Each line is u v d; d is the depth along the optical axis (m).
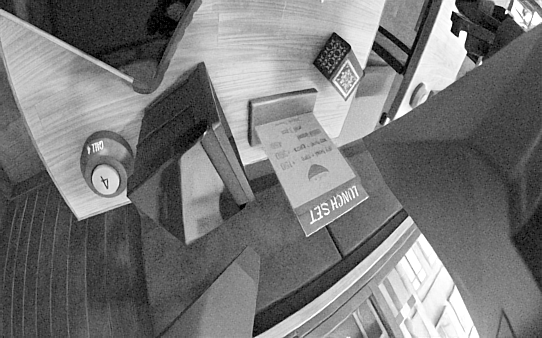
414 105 0.541
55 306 0.318
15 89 0.066
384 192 0.937
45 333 0.242
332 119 0.400
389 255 0.832
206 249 0.603
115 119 0.176
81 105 0.139
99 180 0.170
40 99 0.097
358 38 0.301
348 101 0.392
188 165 0.155
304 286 0.615
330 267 0.669
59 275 0.382
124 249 0.556
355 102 0.810
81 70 0.122
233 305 0.087
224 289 0.088
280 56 0.255
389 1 1.155
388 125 0.054
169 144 0.150
